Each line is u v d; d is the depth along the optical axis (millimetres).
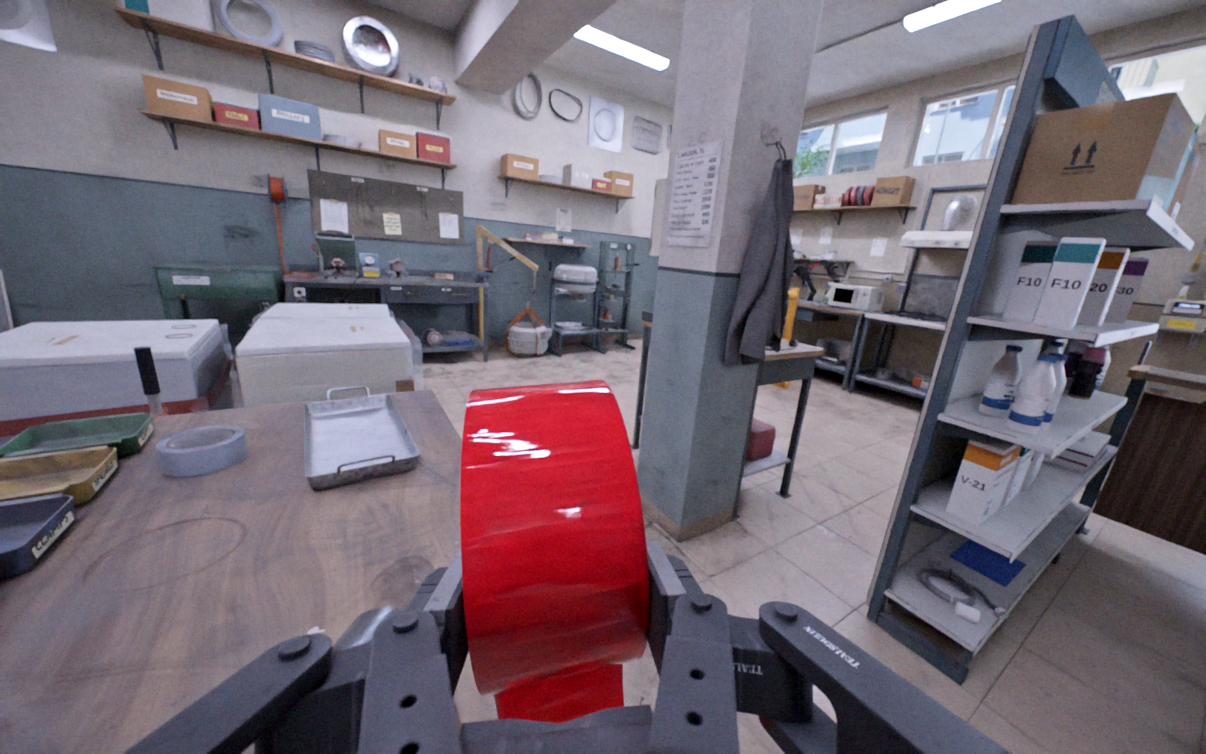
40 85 2980
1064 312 1130
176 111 3182
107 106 3165
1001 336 1243
